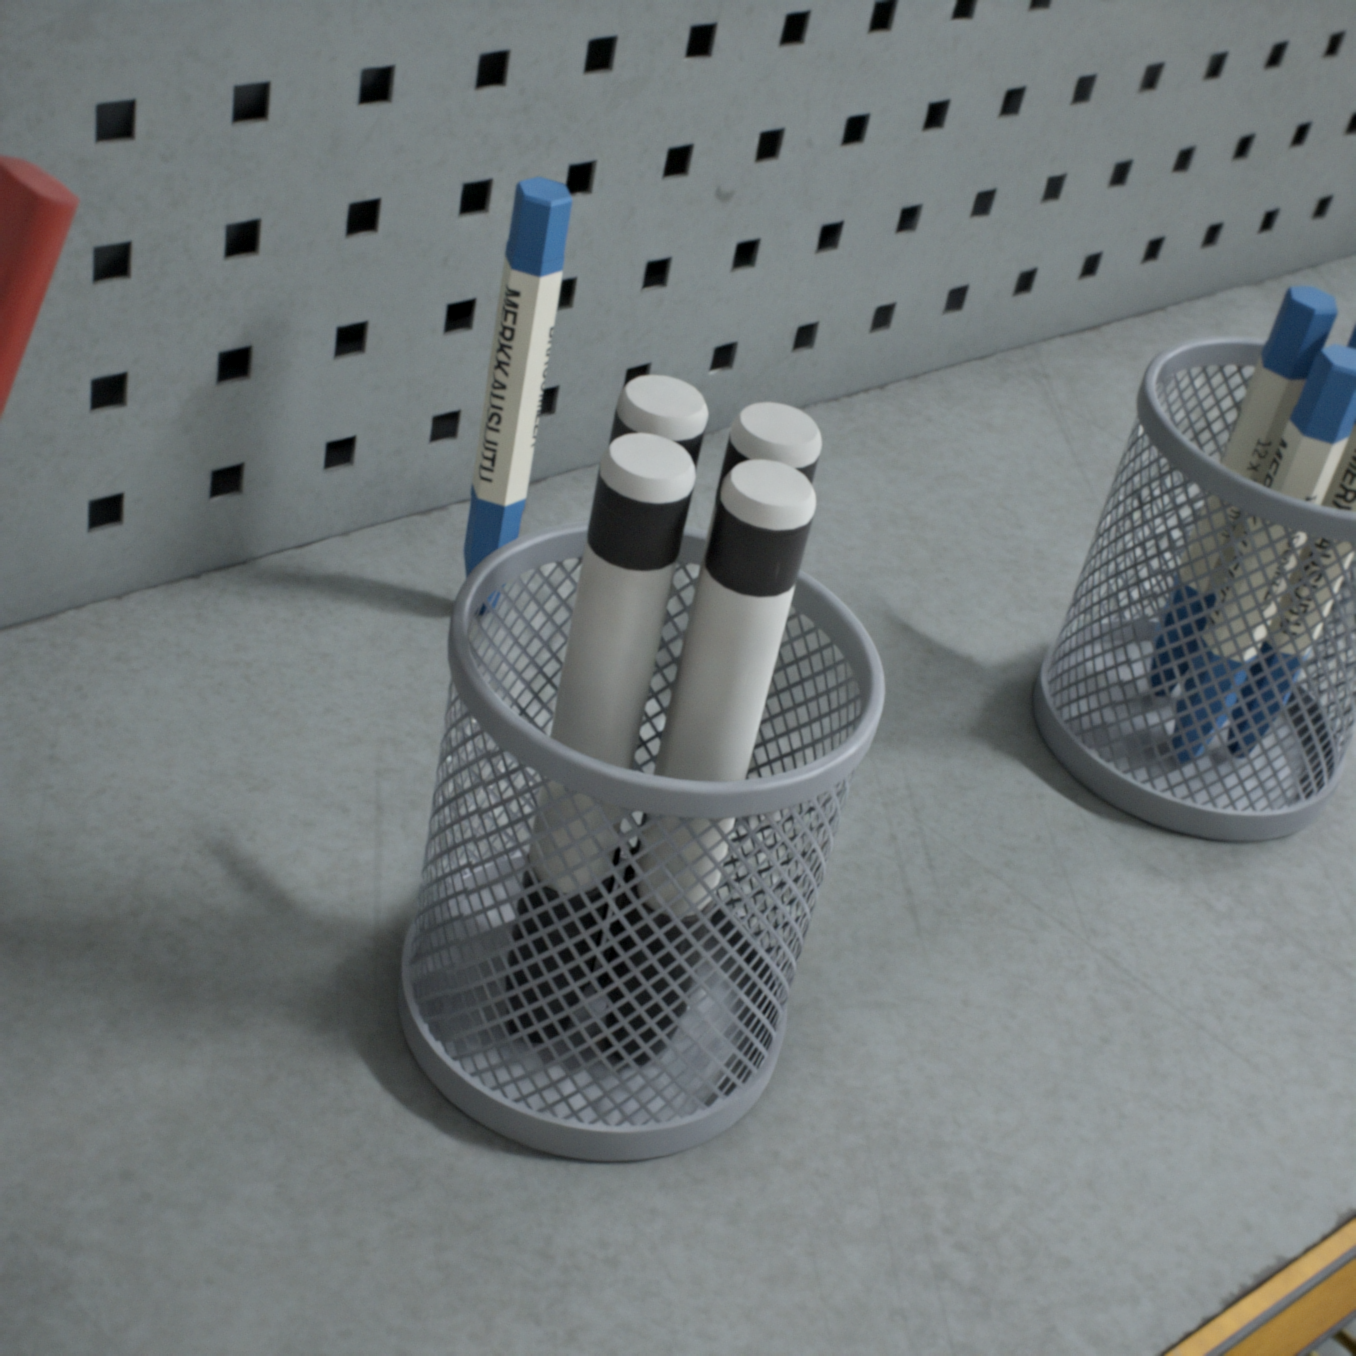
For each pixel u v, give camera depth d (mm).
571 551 432
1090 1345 419
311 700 528
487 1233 414
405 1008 445
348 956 464
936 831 532
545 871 419
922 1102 461
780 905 406
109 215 482
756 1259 421
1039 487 670
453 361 576
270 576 564
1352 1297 475
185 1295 392
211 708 519
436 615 564
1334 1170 467
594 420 626
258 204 506
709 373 647
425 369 571
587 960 436
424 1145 428
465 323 629
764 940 476
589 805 407
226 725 515
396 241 540
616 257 593
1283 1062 490
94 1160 411
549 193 495
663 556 374
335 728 522
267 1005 449
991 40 641
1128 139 714
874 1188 440
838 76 608
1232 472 495
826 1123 451
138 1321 386
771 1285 417
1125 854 538
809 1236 427
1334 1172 466
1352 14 757
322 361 547
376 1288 400
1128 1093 474
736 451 385
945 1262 428
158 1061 433
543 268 502
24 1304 384
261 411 544
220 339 522
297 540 577
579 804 406
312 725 521
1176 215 759
